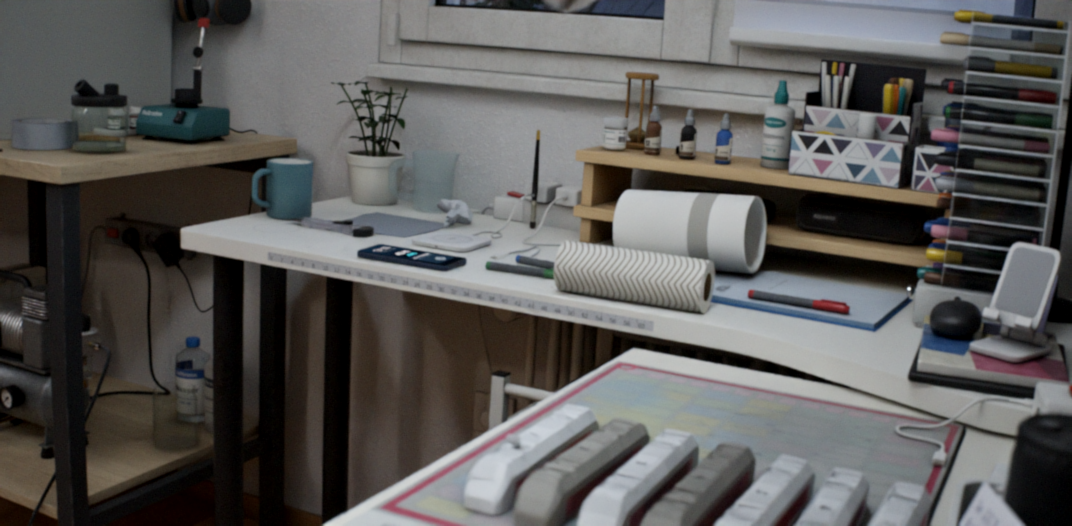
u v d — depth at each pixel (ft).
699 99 6.423
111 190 8.732
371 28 7.460
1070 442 2.224
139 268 8.716
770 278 5.665
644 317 4.976
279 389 7.981
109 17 7.486
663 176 6.726
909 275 6.090
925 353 4.279
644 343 6.762
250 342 8.319
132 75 7.756
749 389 4.350
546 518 3.021
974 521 2.418
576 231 6.736
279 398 7.995
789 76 6.321
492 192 7.245
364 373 7.900
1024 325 4.226
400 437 7.847
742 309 5.128
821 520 2.887
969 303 4.575
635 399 4.161
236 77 8.017
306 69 7.738
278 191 6.486
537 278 5.484
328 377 7.233
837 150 5.619
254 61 7.925
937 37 5.786
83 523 6.482
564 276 5.147
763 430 3.911
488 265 5.579
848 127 5.742
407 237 6.258
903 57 5.862
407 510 3.117
